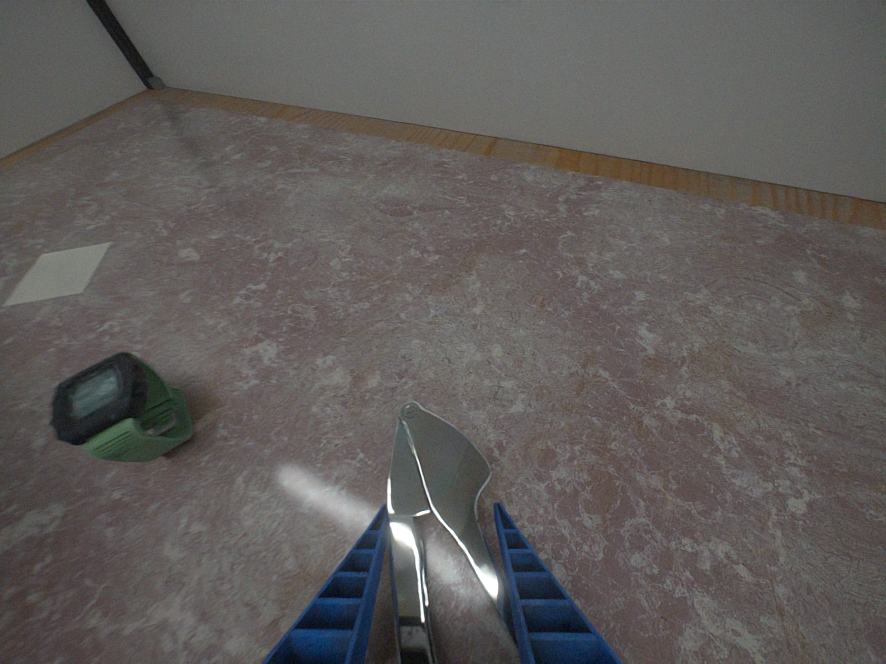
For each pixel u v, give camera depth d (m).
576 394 0.215
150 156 0.448
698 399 0.208
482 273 0.283
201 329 0.267
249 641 0.155
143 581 0.171
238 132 0.473
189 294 0.290
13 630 0.162
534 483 0.187
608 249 0.290
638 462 0.190
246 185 0.388
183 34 0.498
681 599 0.154
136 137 0.487
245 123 0.489
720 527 0.169
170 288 0.296
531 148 0.398
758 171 0.329
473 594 0.160
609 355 0.230
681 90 0.305
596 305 0.256
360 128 0.457
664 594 0.155
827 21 0.238
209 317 0.273
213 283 0.296
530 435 0.202
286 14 0.407
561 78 0.339
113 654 0.155
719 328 0.237
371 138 0.436
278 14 0.411
